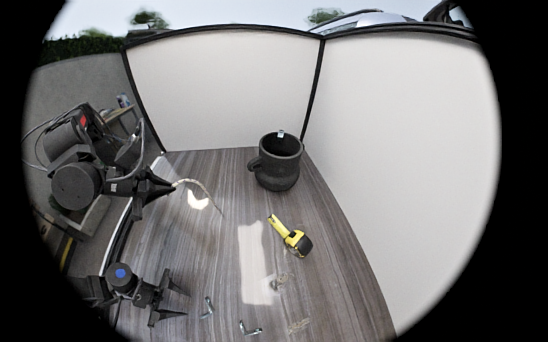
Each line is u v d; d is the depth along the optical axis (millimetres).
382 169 260
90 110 165
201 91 515
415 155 169
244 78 514
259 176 473
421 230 119
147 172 191
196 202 437
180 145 683
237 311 158
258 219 402
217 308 158
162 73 422
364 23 386
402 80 179
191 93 511
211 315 138
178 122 588
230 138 712
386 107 238
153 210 372
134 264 190
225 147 749
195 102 542
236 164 637
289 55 473
